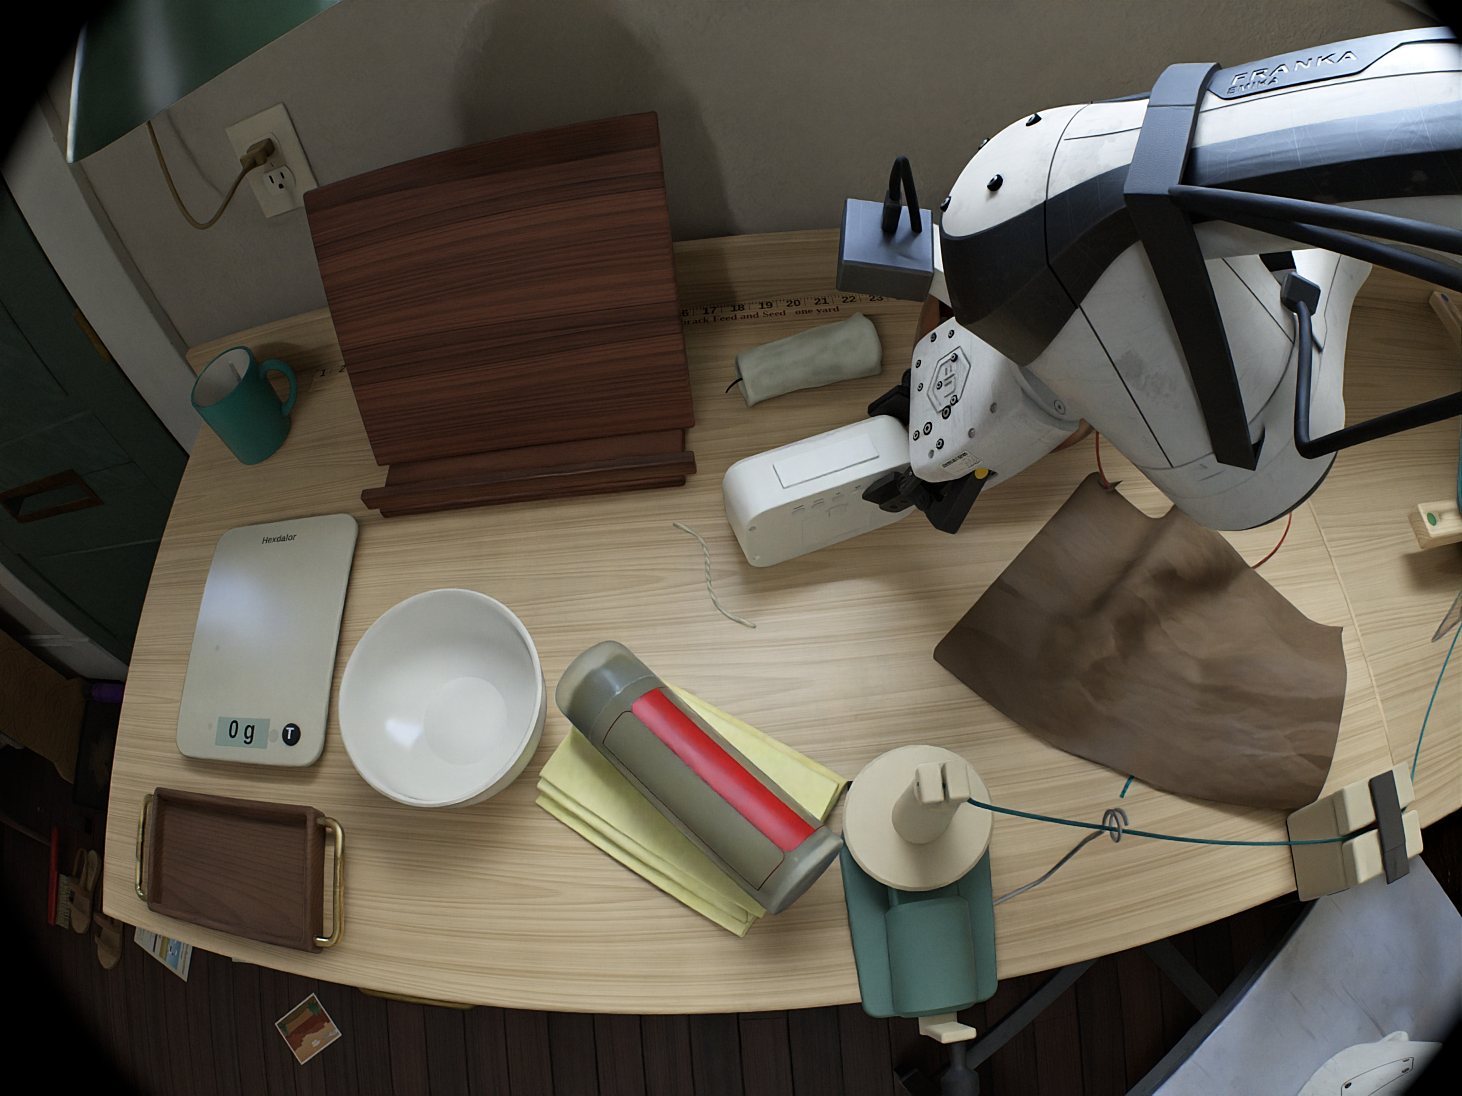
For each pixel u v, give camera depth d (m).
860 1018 1.109
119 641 1.281
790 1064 1.071
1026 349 0.234
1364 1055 0.330
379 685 0.496
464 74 0.505
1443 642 0.481
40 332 0.572
